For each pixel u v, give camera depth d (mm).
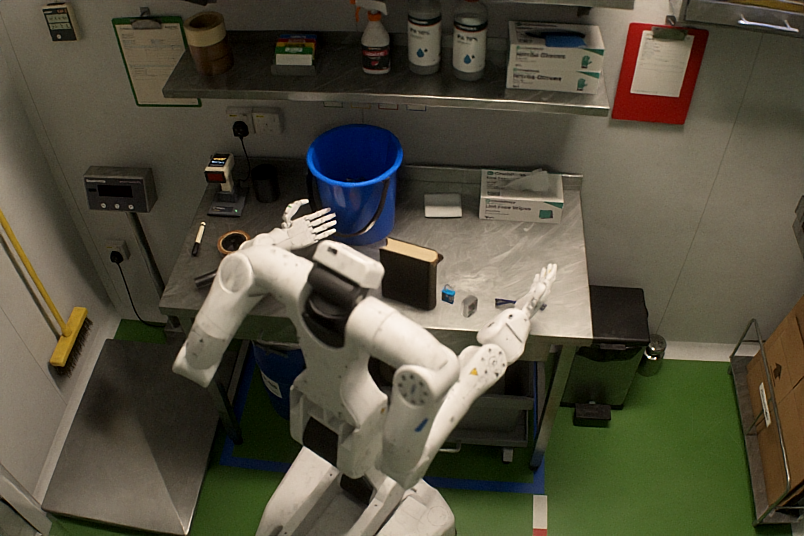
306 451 2253
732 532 2369
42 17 2042
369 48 1860
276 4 1960
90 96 2263
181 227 2694
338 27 1999
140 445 2614
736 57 1904
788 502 2308
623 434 2671
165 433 2650
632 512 2454
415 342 1351
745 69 1928
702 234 2429
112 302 3109
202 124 2311
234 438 2643
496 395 2308
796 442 2256
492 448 2655
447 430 1560
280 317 1987
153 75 2165
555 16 1896
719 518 2411
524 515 2470
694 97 2026
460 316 1971
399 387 1375
